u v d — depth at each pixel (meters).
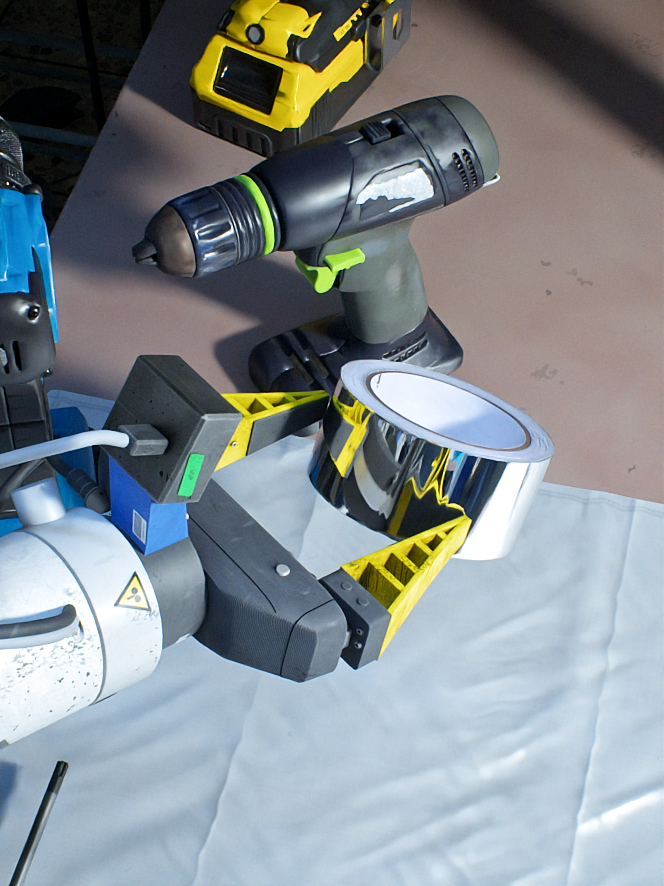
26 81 2.637
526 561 1.008
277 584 0.741
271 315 1.118
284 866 0.896
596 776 0.928
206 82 1.182
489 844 0.904
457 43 1.272
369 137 0.949
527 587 0.997
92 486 0.787
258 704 0.952
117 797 0.919
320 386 1.055
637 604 0.991
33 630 0.667
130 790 0.921
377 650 0.763
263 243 0.935
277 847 0.902
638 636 0.978
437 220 1.168
